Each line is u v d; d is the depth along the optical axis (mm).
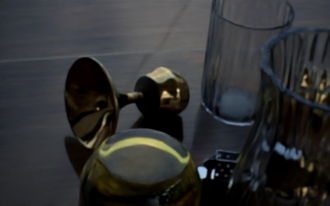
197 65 673
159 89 575
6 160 549
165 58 677
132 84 640
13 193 522
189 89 643
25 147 562
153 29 827
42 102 608
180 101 582
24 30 799
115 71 653
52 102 609
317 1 917
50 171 544
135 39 807
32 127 581
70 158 557
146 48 795
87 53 776
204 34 829
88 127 572
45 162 551
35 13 829
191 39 818
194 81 653
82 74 566
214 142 589
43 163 550
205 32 833
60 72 644
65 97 578
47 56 765
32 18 820
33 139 570
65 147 567
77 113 578
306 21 875
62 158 556
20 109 598
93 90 571
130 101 571
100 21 829
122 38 806
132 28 824
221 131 601
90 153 564
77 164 553
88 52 778
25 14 826
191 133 595
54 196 524
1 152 555
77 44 788
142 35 815
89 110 575
